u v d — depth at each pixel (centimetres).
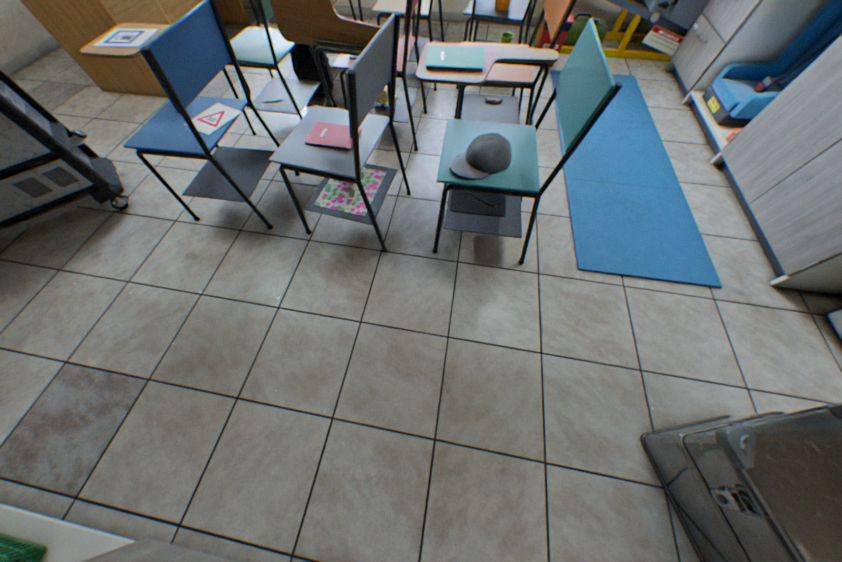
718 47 181.3
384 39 92.7
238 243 150.5
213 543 91.1
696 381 113.5
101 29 186.4
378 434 105.7
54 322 129.6
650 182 167.4
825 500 67.2
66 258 147.1
